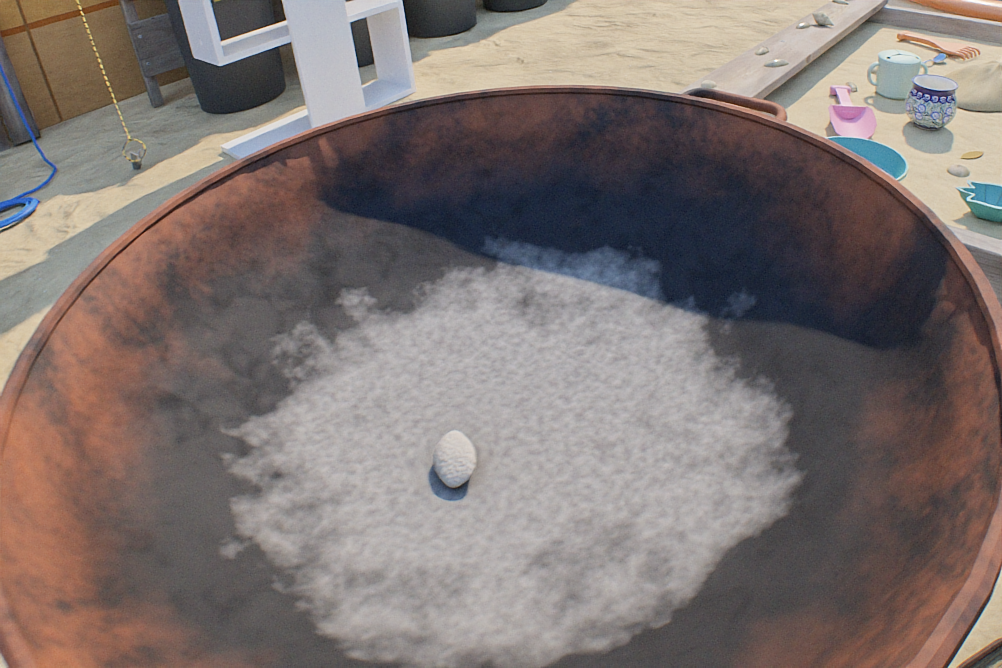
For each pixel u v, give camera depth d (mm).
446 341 589
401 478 457
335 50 1726
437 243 672
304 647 304
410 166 700
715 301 564
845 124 1147
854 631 246
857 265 478
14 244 1345
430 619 341
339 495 433
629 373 535
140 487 368
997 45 1513
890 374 396
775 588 307
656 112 665
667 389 508
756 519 371
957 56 1457
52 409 351
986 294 336
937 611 201
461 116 711
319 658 298
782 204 567
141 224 500
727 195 615
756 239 574
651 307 588
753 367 493
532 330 596
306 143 647
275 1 2358
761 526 362
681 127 651
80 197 1546
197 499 385
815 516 343
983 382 303
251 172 606
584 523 409
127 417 407
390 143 692
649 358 542
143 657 254
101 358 417
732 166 614
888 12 1715
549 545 395
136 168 1676
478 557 389
